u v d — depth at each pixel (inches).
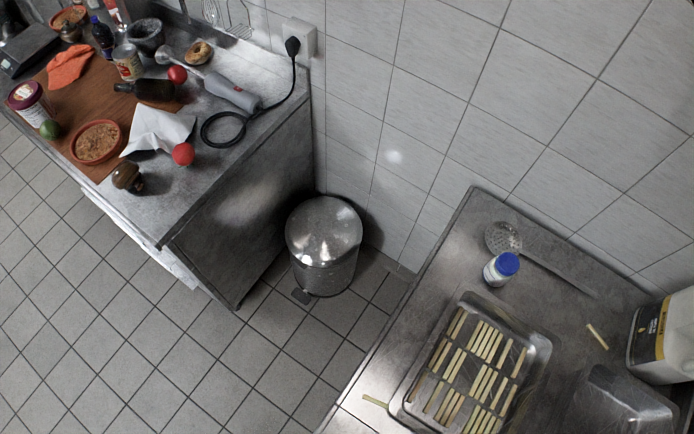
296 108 44.15
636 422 27.99
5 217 74.26
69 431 56.34
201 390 60.93
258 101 40.70
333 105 44.43
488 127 33.13
